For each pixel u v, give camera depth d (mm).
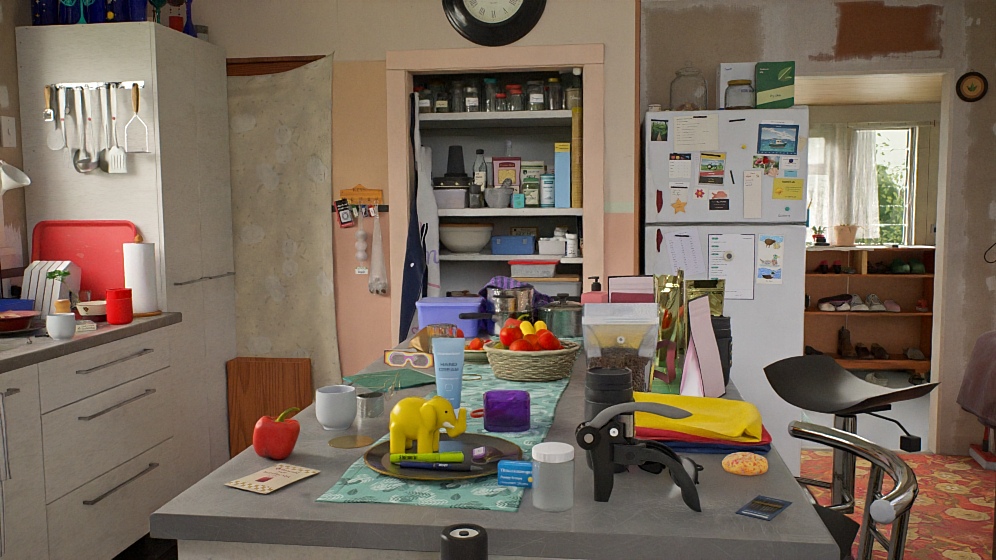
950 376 4466
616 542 1146
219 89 3726
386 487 1336
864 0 4357
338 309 3834
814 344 6696
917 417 5262
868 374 6287
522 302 2758
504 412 1797
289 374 3744
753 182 3845
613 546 1147
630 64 3559
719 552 1128
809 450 4602
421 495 1299
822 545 1108
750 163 3845
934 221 6502
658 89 4539
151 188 3257
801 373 2755
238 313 3906
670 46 4511
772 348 3906
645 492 1305
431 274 3771
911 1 4326
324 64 3737
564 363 2086
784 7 4414
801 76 4436
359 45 3711
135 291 3145
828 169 6608
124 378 2940
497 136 4462
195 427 3525
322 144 3771
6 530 2371
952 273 4418
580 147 3756
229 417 3802
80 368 2697
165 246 3283
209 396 3646
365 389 2030
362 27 3702
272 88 3783
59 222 3303
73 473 2664
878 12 4353
